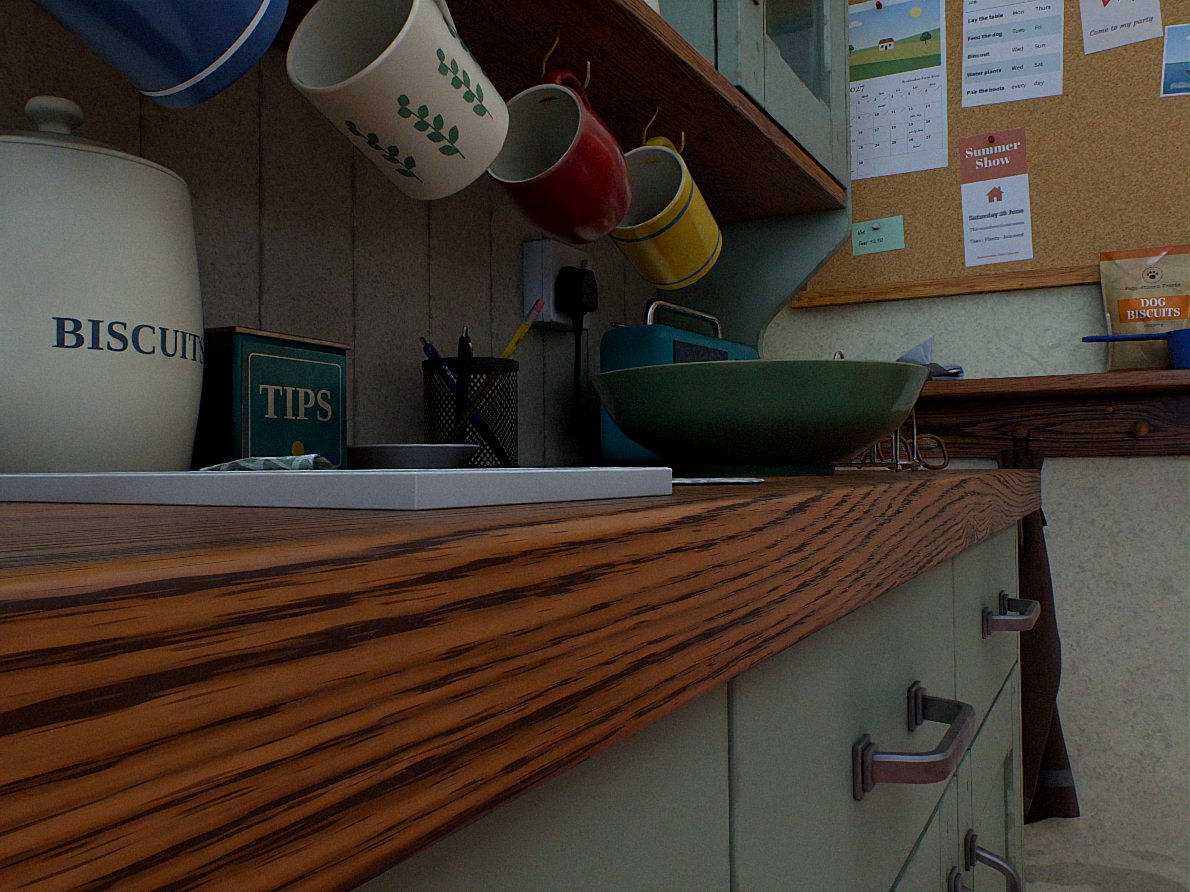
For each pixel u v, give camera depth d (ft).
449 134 1.750
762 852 1.108
